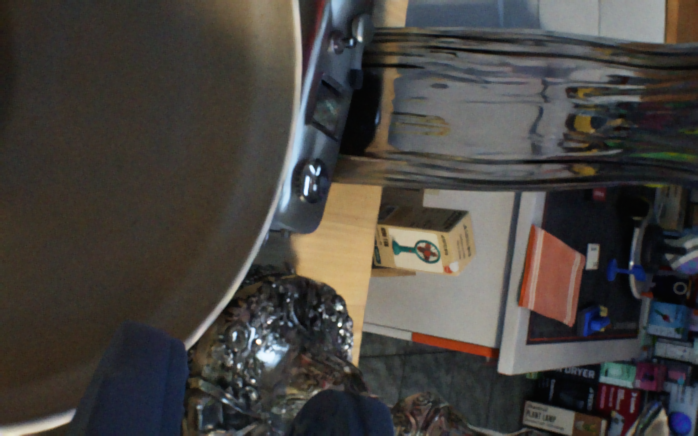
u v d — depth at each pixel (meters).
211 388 0.309
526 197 1.463
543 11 1.652
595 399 3.163
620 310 1.986
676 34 1.522
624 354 2.058
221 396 0.311
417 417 0.300
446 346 1.554
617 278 1.938
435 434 0.297
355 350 0.467
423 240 1.277
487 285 1.509
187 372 0.129
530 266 1.448
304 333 0.339
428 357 2.506
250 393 0.318
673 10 1.512
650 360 3.181
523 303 1.440
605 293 1.869
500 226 1.507
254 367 0.319
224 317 0.317
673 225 3.311
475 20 1.739
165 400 0.120
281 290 0.337
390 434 0.139
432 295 1.571
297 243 0.412
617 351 2.002
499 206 1.512
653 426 0.280
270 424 0.322
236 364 0.314
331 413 0.142
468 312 1.525
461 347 1.536
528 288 1.453
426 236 1.269
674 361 3.158
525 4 1.667
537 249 1.477
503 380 3.021
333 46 0.302
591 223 1.734
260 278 0.349
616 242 1.901
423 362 2.482
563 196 1.575
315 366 0.329
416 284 1.593
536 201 1.463
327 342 0.351
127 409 0.114
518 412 3.179
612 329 1.945
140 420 0.114
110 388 0.116
